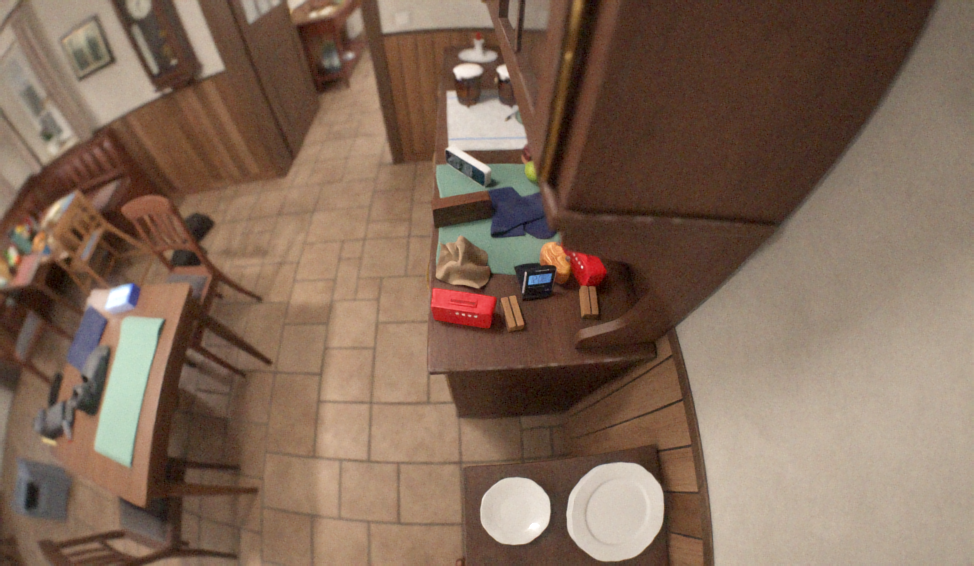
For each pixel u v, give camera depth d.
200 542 1.059
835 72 0.139
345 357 1.602
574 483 0.623
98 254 1.517
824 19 0.106
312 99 2.608
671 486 0.579
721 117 0.210
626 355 0.682
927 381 0.117
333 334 1.661
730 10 0.131
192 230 1.881
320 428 1.422
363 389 1.525
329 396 1.501
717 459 0.456
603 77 0.194
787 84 0.166
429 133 2.111
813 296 0.287
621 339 0.660
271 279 1.827
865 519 0.149
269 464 1.315
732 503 0.393
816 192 0.267
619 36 0.165
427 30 1.477
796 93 0.170
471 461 1.373
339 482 1.304
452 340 0.701
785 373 0.331
